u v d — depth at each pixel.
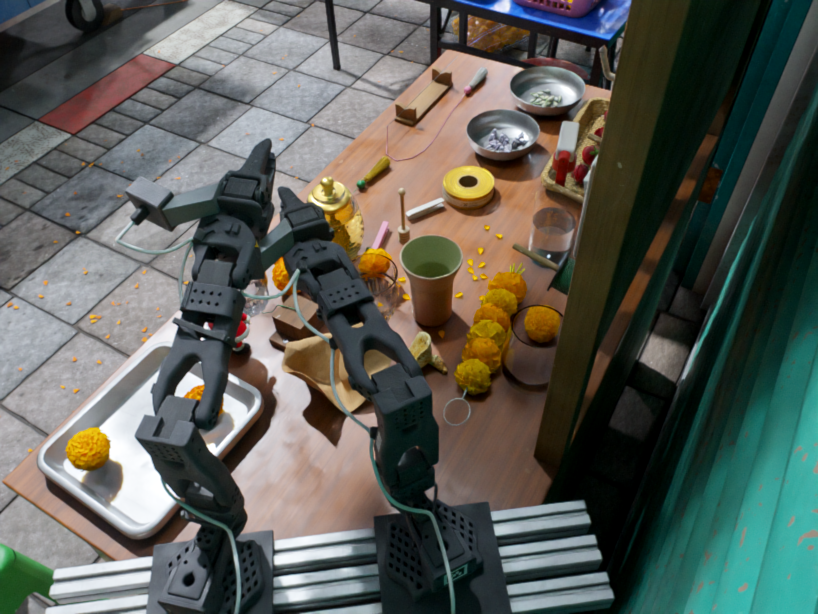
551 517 0.793
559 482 0.970
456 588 0.734
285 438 0.905
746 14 0.951
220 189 0.671
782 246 0.774
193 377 0.975
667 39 0.431
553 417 0.786
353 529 0.819
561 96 1.379
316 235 0.741
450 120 1.368
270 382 0.965
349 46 3.093
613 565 1.461
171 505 0.822
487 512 0.788
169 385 0.621
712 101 0.993
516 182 1.233
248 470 0.876
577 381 0.717
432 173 1.259
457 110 1.390
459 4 1.736
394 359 0.656
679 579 0.483
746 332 0.726
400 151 1.307
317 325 1.011
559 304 1.039
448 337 1.006
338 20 3.263
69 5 3.145
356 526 0.822
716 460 0.546
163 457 0.607
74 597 0.767
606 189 0.533
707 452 0.631
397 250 1.130
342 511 0.835
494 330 0.948
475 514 0.787
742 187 1.742
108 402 0.938
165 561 0.766
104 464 0.889
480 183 1.193
